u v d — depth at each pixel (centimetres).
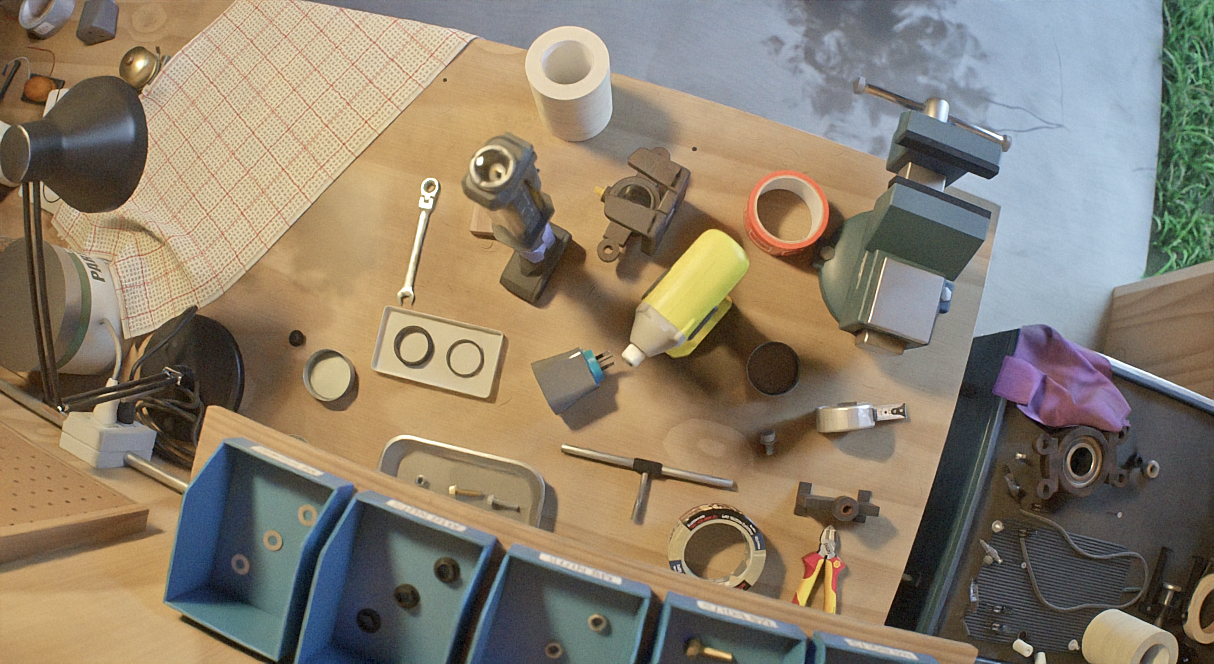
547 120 89.0
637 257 92.3
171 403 87.7
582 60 85.2
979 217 75.3
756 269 92.2
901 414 89.5
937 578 95.1
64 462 62.6
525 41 188.7
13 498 48.3
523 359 91.2
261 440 56.6
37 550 45.8
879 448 90.2
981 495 95.1
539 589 55.3
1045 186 185.3
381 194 93.1
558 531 89.4
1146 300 164.9
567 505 89.7
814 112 186.8
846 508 84.6
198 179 93.2
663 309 70.1
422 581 55.3
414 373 90.8
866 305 80.5
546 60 82.4
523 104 94.1
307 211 92.9
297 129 93.7
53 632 37.5
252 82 94.4
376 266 92.3
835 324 91.6
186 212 92.7
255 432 56.7
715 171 93.3
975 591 92.7
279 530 55.6
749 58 188.2
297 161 93.2
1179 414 95.9
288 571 55.3
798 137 93.7
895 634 55.2
